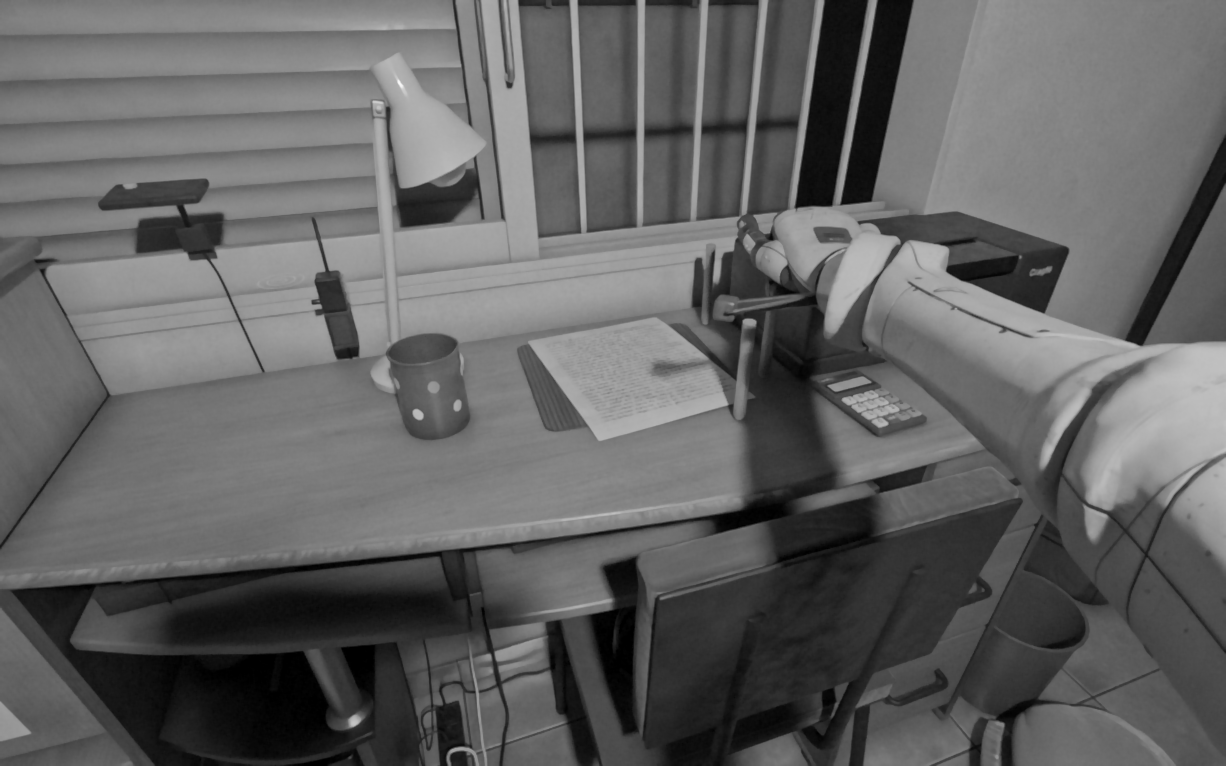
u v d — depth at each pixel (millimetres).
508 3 710
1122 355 198
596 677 842
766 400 767
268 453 681
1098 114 1118
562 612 657
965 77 984
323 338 866
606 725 785
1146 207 1289
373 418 739
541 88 2438
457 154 670
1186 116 1193
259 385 809
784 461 661
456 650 1293
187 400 778
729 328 946
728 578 480
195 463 667
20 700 686
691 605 481
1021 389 226
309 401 774
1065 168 1159
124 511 602
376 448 687
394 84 642
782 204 3069
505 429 717
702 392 778
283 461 668
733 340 910
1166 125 1188
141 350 797
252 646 625
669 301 1023
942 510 540
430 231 845
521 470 651
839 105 2895
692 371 824
